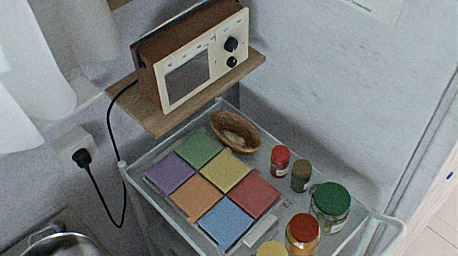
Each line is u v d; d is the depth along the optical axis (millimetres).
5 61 875
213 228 1046
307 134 1280
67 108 963
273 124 1386
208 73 1029
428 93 892
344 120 1124
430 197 1215
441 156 961
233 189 1110
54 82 987
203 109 1414
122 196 1364
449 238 1909
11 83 890
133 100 1035
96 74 1017
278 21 1096
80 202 1236
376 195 1205
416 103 927
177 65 934
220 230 1043
